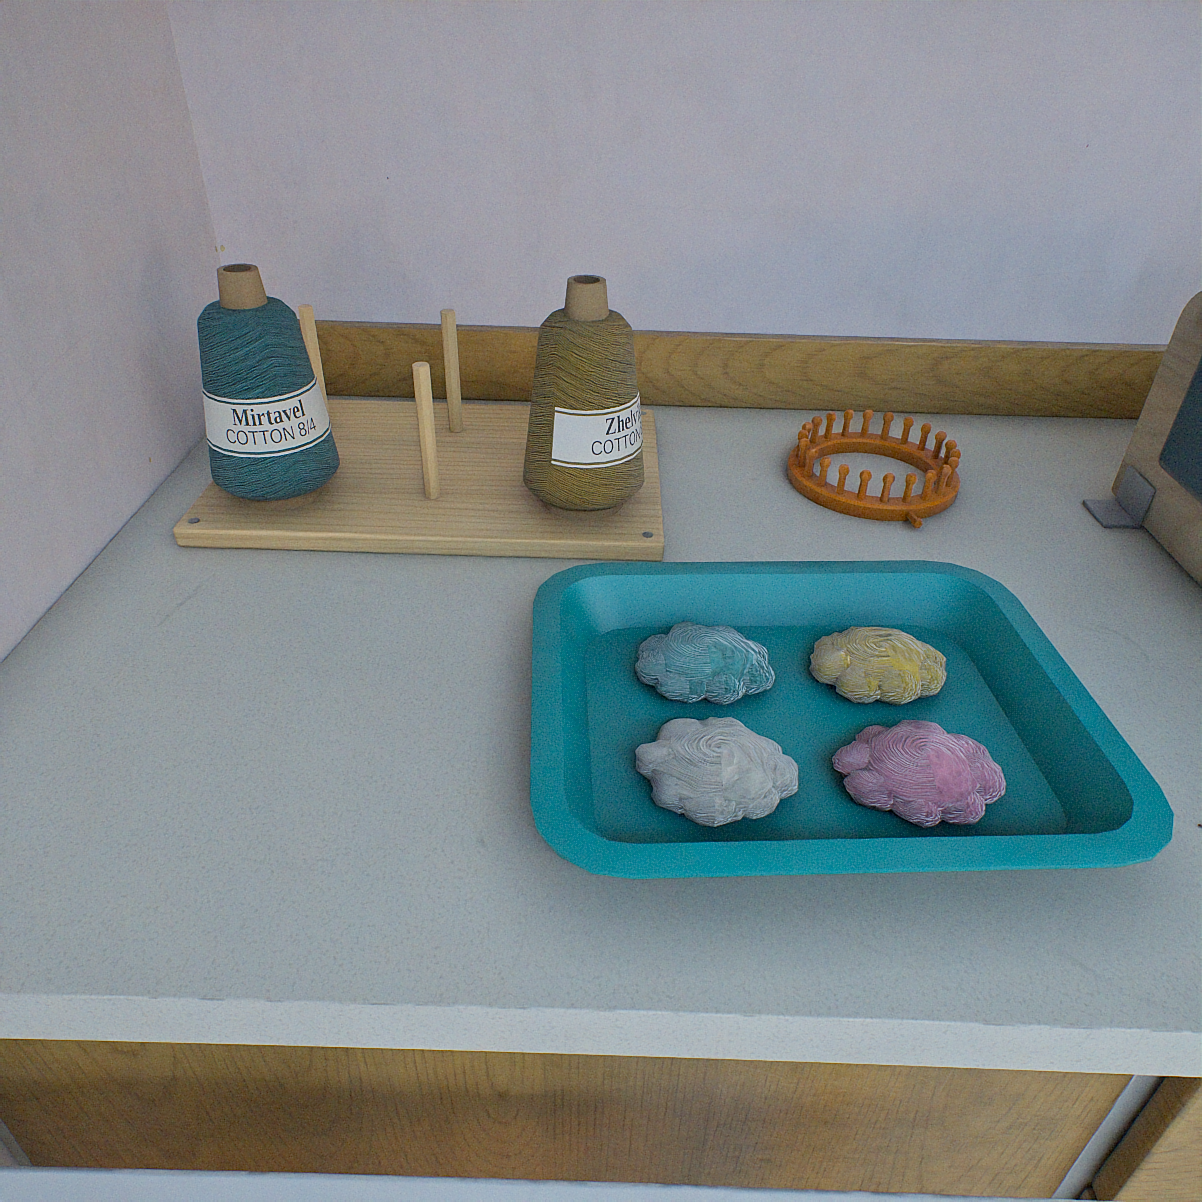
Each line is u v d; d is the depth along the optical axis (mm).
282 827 443
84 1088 521
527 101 752
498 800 461
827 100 748
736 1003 373
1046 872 432
